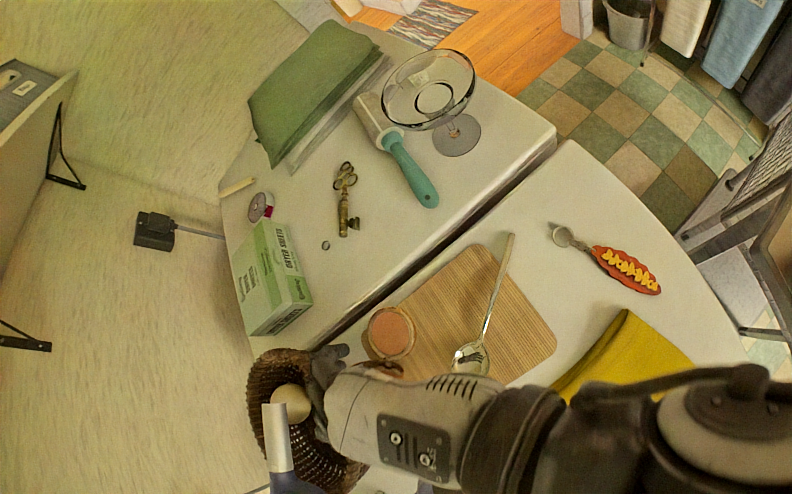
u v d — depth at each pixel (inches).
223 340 23.22
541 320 10.33
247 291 17.67
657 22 30.17
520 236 11.67
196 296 23.85
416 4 71.62
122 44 13.45
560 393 9.05
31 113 6.25
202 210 32.45
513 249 11.73
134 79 16.91
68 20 7.43
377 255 15.55
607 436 2.10
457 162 14.11
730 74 16.56
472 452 3.27
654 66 33.33
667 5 19.11
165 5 13.61
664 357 6.86
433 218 14.19
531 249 11.30
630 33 32.22
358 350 14.88
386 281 15.19
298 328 17.77
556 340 9.81
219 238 29.08
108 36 11.78
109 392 11.05
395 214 15.49
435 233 14.00
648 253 8.46
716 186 22.60
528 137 12.27
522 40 50.88
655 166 33.14
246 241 19.03
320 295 17.25
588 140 40.57
